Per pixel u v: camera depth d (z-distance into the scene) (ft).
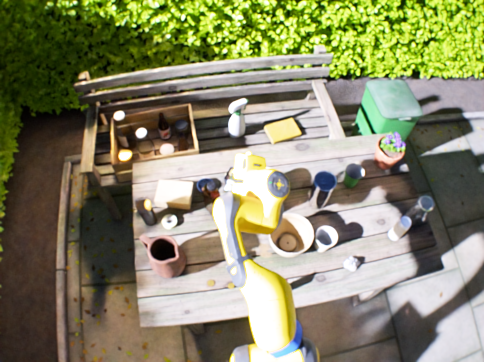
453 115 9.008
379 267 4.490
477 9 7.551
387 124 6.644
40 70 7.504
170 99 6.598
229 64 6.123
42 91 8.051
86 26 7.101
